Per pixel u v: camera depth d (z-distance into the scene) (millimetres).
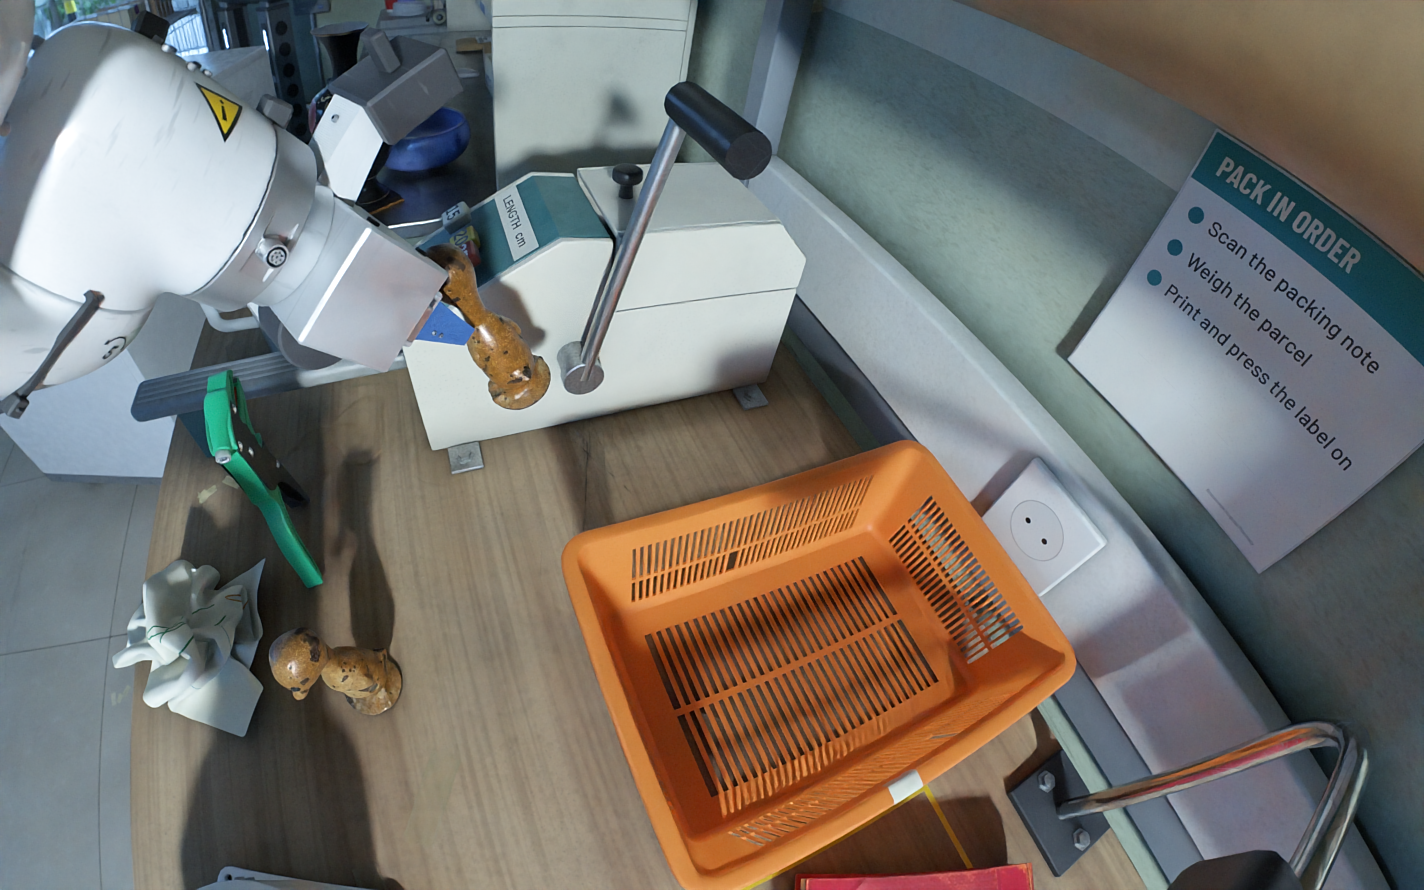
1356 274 193
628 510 492
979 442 444
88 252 119
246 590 365
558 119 816
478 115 1196
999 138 407
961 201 462
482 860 288
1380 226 106
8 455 1178
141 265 138
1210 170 259
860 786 303
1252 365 260
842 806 273
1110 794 291
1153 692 309
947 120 451
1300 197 213
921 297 490
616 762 347
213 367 418
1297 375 235
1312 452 230
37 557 1016
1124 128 310
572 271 424
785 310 555
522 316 435
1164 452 326
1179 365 307
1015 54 369
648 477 520
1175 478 326
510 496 483
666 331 512
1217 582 300
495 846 296
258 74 1247
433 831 294
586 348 447
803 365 756
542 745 347
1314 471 230
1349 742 134
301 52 2826
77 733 792
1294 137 117
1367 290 189
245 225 159
